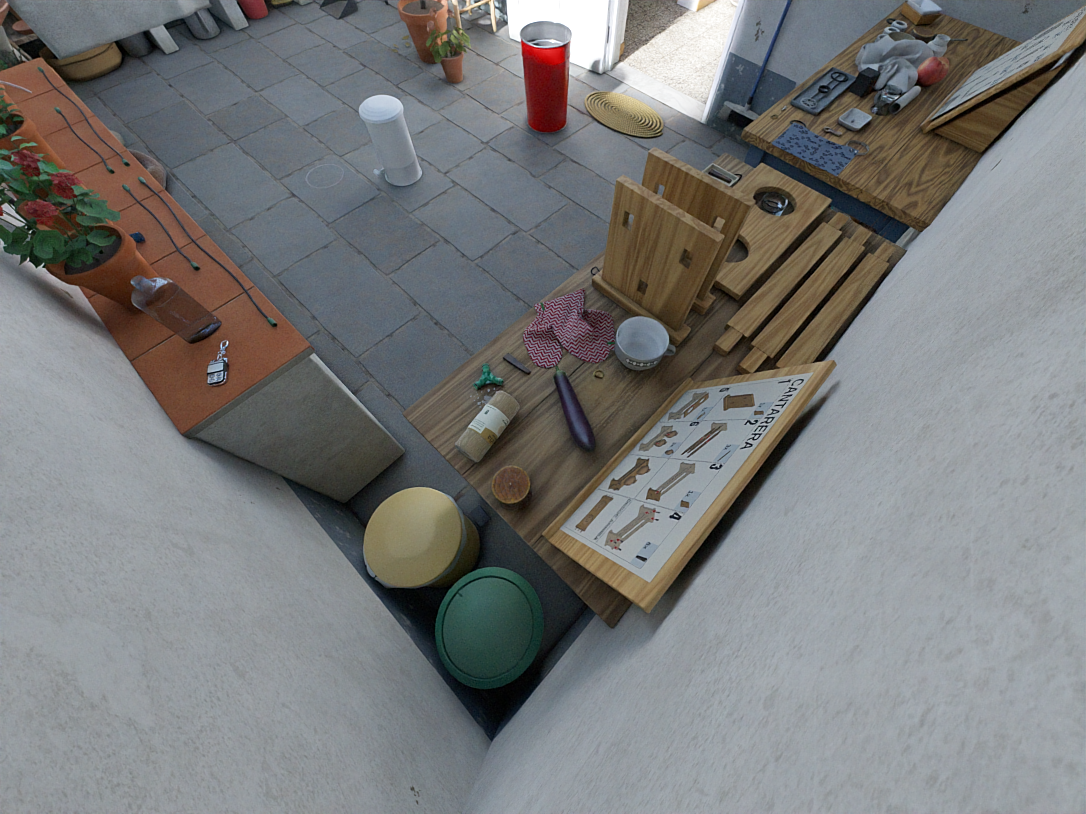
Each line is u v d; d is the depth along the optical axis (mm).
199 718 420
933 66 1379
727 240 858
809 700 186
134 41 2937
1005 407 224
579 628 1207
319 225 2294
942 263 649
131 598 465
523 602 1072
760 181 1218
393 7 3397
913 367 400
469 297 2092
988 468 199
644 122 2756
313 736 530
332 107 2773
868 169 1242
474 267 2178
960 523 188
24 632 348
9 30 2573
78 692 347
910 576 190
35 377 633
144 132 2631
